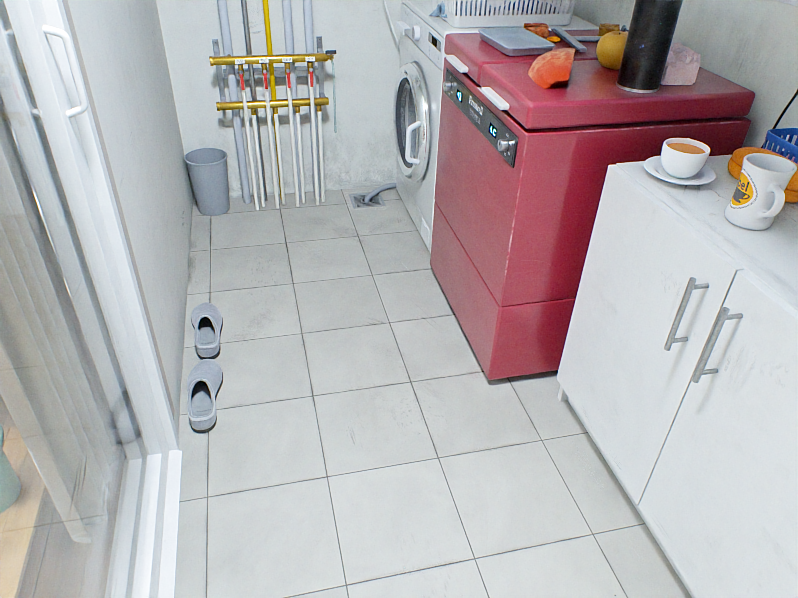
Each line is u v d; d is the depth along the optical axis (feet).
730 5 5.340
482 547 4.783
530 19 6.746
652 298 4.315
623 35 5.119
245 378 6.217
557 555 4.746
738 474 3.686
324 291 7.468
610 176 4.652
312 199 9.397
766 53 5.031
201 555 4.664
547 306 5.726
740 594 3.787
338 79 8.708
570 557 4.735
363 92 8.896
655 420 4.445
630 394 4.723
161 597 4.370
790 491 3.317
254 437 5.604
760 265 3.549
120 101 4.750
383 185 9.649
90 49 3.988
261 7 7.956
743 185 3.803
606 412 5.103
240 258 8.008
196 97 8.414
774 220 3.998
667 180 4.298
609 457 5.138
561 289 5.642
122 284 4.380
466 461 5.451
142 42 6.174
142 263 4.874
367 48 8.553
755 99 5.193
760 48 5.084
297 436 5.627
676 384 4.163
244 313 7.075
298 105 8.387
